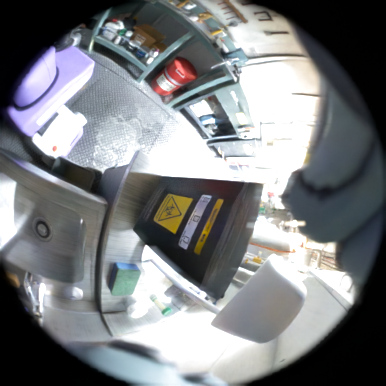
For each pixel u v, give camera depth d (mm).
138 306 189
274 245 655
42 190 98
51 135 291
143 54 473
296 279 92
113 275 177
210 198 147
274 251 625
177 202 176
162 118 1163
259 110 1190
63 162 456
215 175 2186
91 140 683
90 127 641
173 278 195
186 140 1502
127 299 202
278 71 479
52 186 117
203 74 939
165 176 269
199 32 214
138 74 763
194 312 304
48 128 254
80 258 199
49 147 303
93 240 196
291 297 65
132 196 223
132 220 228
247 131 1156
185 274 118
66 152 457
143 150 1085
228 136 1438
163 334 158
